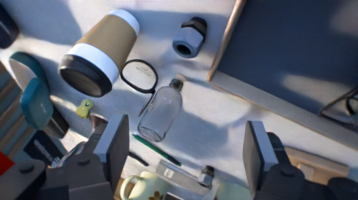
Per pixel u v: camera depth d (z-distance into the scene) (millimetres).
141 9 391
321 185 116
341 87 342
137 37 441
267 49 343
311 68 338
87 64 349
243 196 715
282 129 469
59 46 561
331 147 453
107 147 128
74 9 452
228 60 385
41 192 111
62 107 826
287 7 291
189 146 672
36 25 536
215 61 364
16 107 2188
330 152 464
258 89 404
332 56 314
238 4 286
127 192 1170
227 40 331
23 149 2470
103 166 124
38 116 673
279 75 368
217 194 743
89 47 360
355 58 304
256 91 403
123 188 914
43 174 113
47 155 2829
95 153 125
